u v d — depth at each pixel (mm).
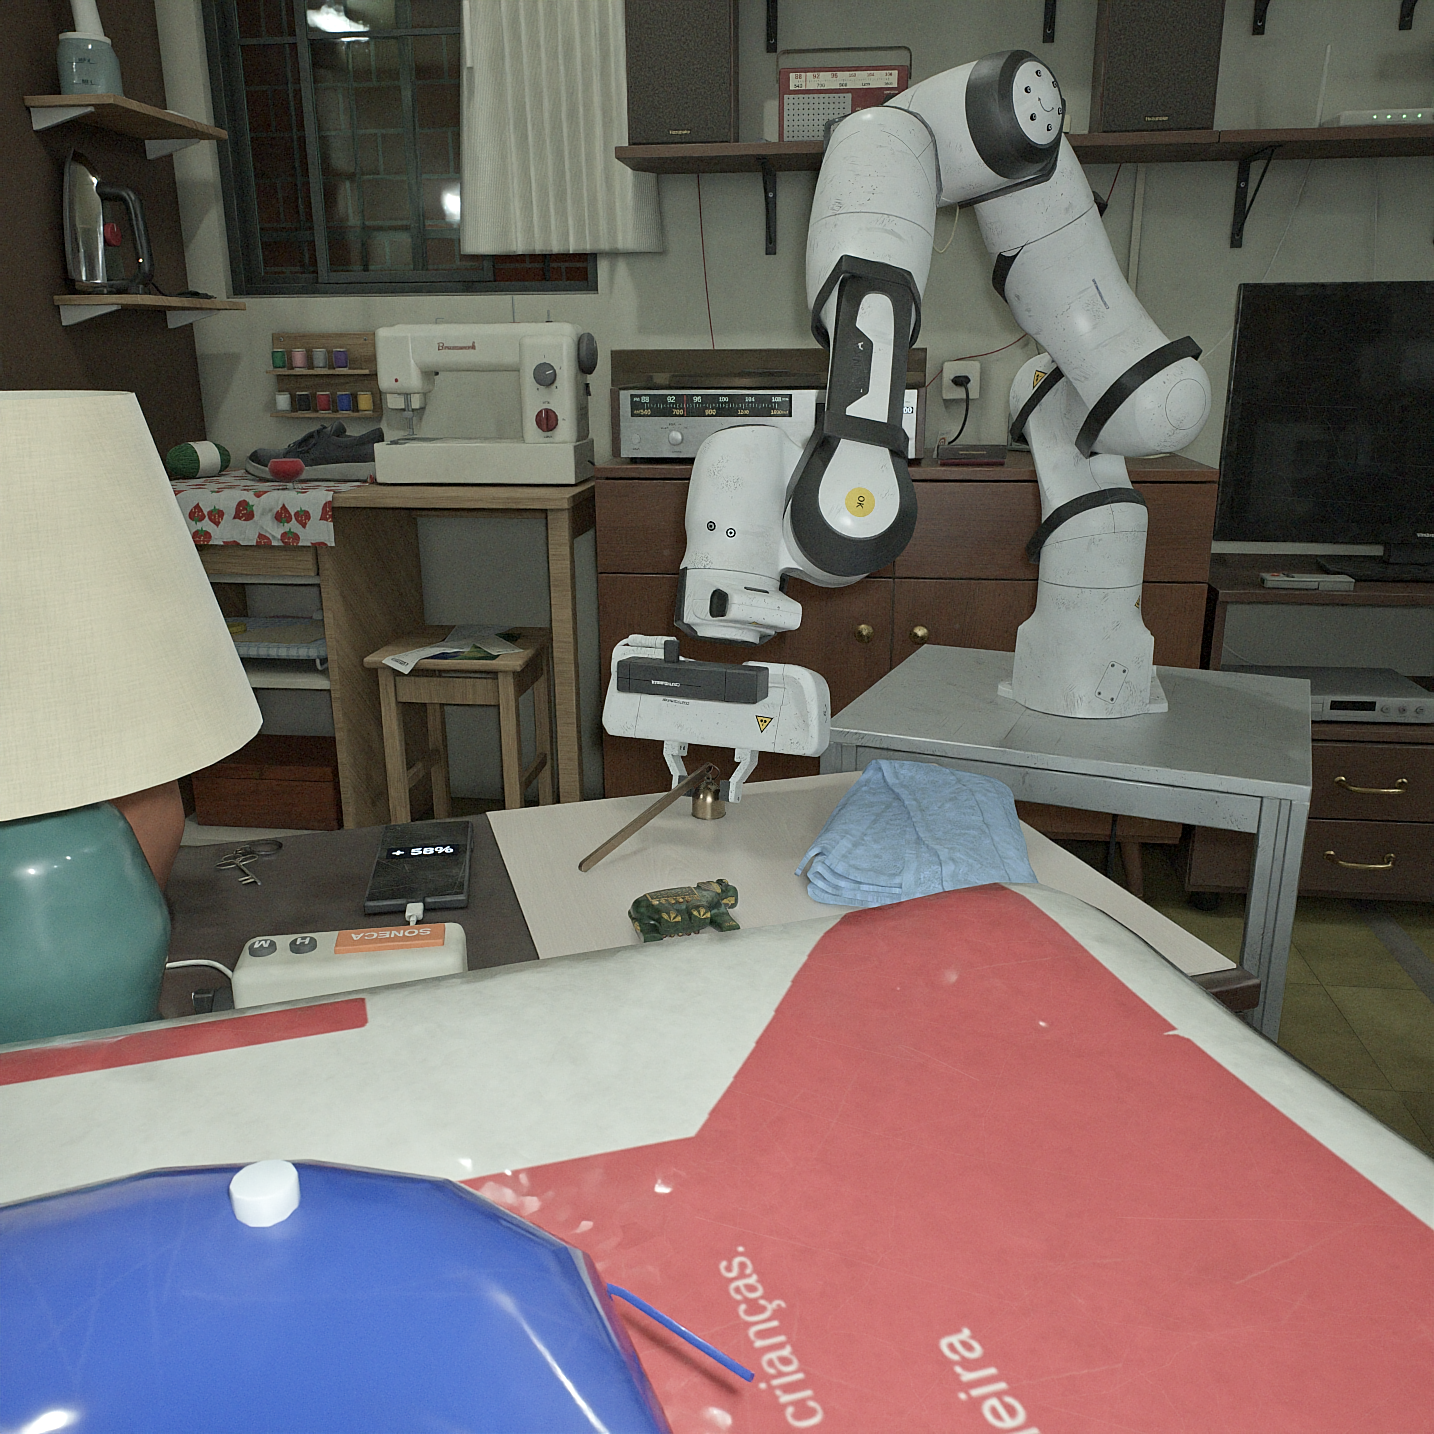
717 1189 439
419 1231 285
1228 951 2118
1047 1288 399
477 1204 305
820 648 2177
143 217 2199
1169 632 2093
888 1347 374
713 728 1057
